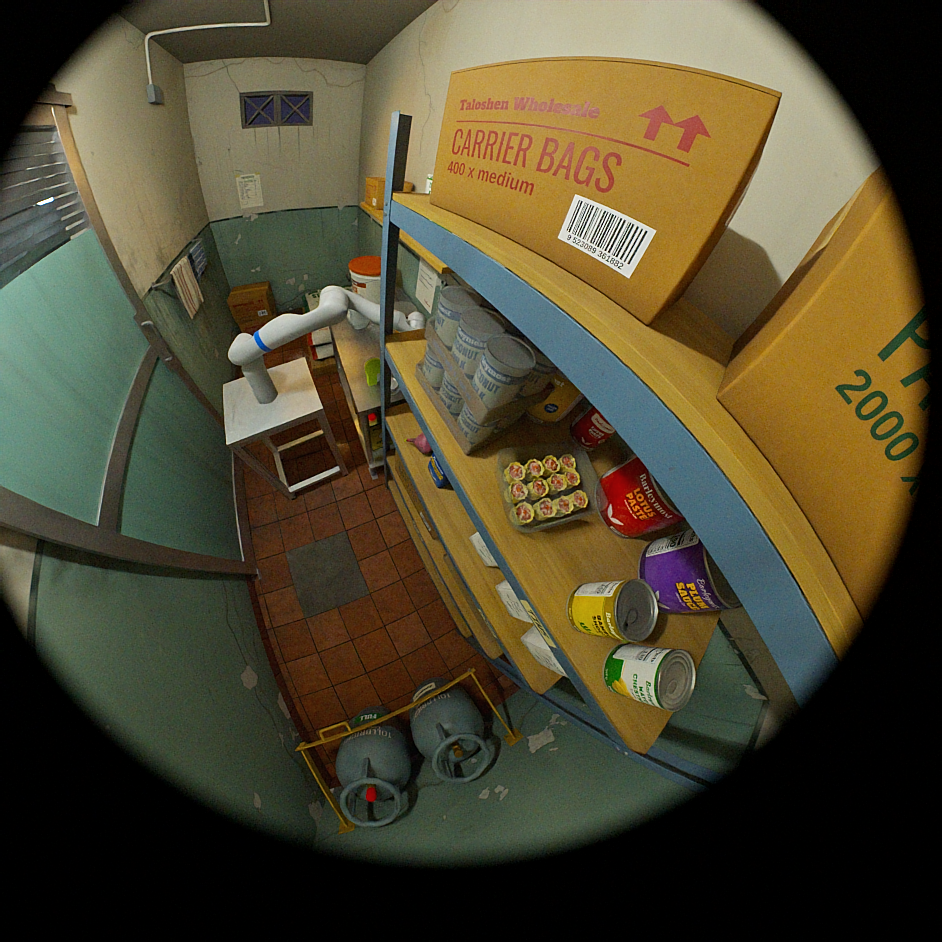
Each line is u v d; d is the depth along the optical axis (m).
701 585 0.198
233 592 0.762
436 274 1.139
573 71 0.108
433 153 0.873
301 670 0.732
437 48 0.582
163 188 0.760
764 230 0.182
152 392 0.683
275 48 0.719
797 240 0.142
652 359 0.124
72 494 0.231
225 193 1.407
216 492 0.984
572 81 0.114
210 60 0.617
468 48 0.483
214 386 1.370
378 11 0.511
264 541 1.158
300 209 1.867
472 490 0.406
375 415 1.323
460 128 0.222
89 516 0.259
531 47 0.342
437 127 0.788
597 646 0.234
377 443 1.480
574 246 0.186
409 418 0.905
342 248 2.369
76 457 0.274
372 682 0.771
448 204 0.292
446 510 0.698
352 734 0.442
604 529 0.379
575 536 0.367
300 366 1.105
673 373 0.120
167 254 0.888
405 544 1.348
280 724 0.423
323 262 2.374
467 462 0.442
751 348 0.113
